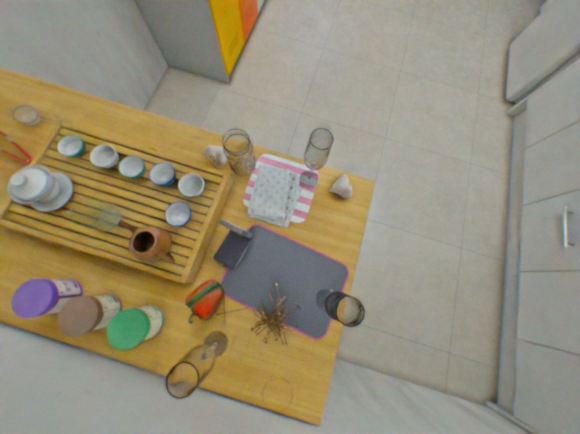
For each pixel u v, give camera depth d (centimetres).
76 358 54.0
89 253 62.3
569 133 122.8
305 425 56.1
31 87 73.8
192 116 155.9
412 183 152.6
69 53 104.1
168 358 57.3
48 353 52.6
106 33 117.1
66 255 61.9
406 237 143.2
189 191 61.5
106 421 39.5
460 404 112.7
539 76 148.5
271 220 66.2
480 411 111.6
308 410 56.2
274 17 181.8
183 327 59.1
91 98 74.0
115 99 133.0
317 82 168.6
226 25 134.4
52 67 99.5
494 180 156.6
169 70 164.0
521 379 110.2
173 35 139.0
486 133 165.7
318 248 66.1
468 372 126.2
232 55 152.5
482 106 171.5
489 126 167.4
